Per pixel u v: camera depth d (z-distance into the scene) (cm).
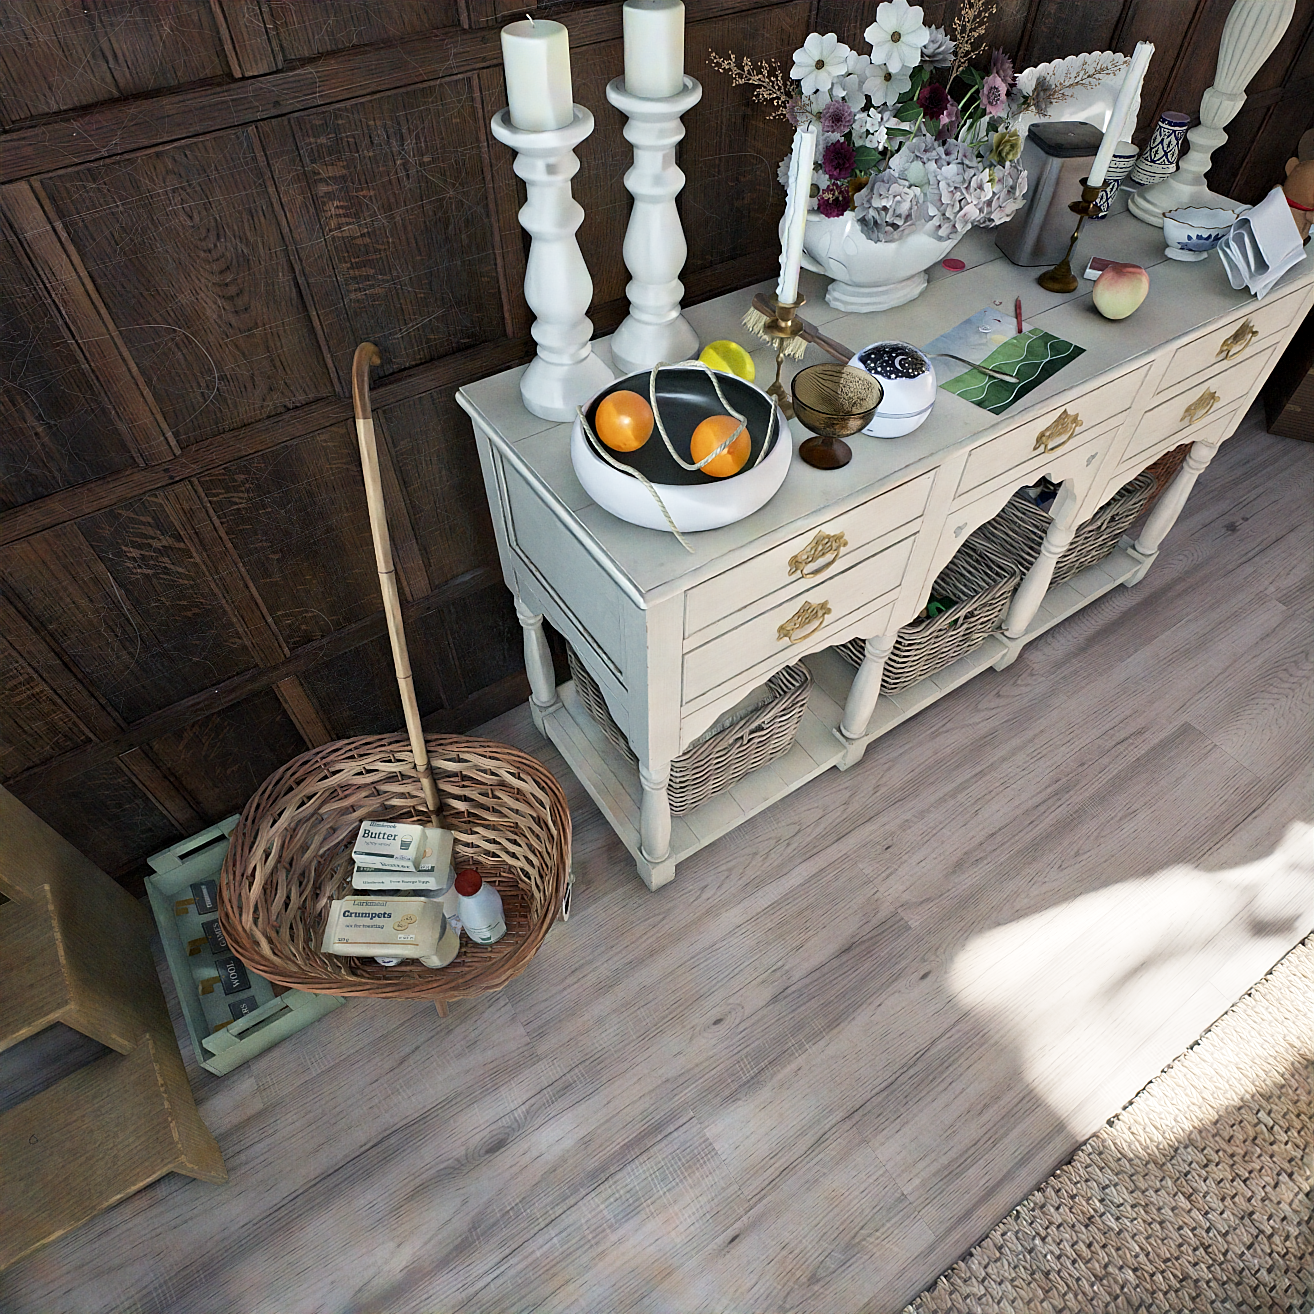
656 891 164.3
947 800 176.7
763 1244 127.7
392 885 136.6
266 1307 122.7
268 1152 135.7
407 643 160.9
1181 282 141.2
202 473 115.2
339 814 143.0
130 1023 127.1
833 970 154.3
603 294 133.8
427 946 132.3
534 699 179.0
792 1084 142.1
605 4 104.2
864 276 127.1
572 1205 131.1
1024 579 180.4
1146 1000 150.3
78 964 120.1
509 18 99.7
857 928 159.3
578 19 103.5
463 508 146.6
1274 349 162.1
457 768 138.5
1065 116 150.2
